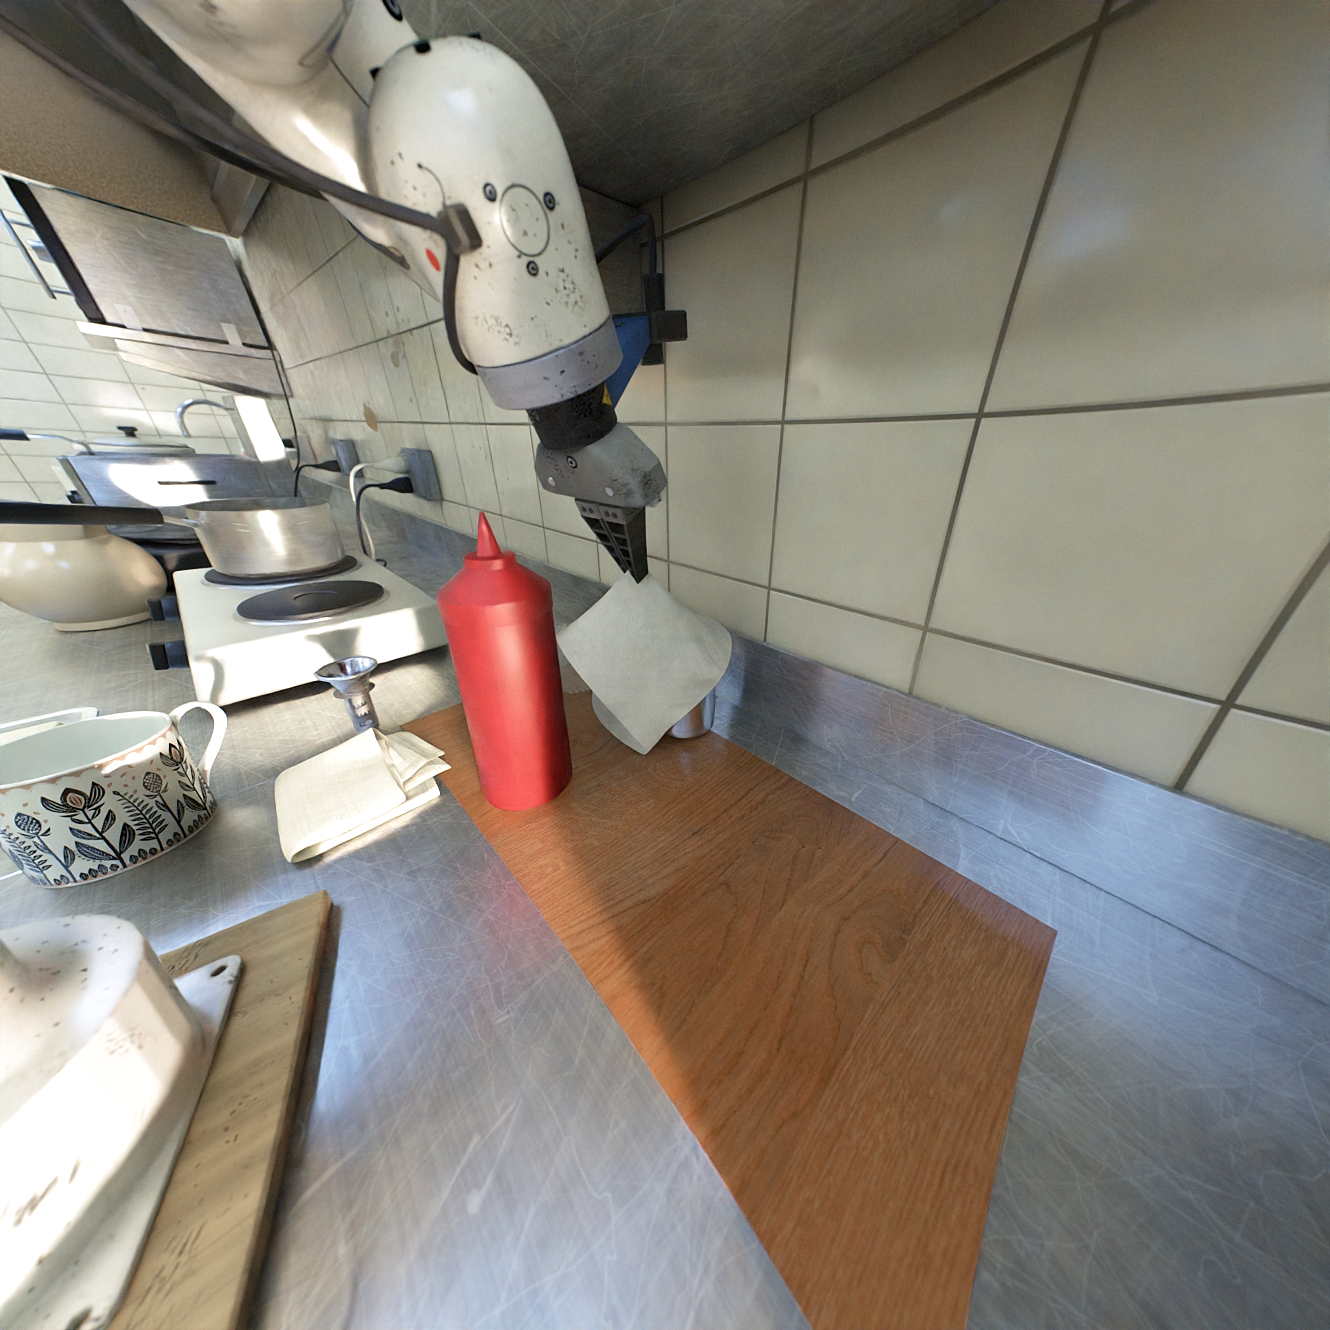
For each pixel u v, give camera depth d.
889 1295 0.191
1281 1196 0.224
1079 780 0.327
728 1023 0.259
